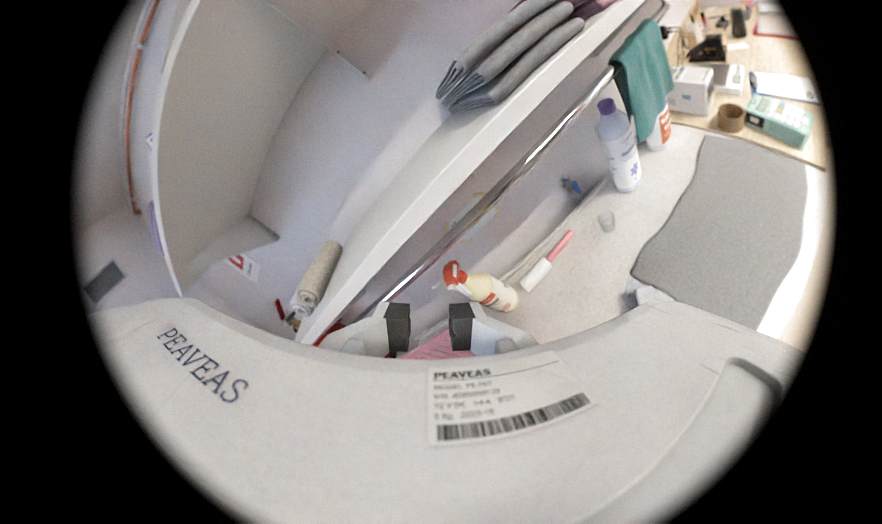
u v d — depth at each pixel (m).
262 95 0.192
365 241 0.212
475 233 0.522
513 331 0.055
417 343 0.771
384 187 0.416
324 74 0.280
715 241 0.150
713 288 0.123
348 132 0.346
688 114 0.276
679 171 0.273
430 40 0.294
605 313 0.284
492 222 0.517
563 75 0.120
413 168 0.261
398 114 0.353
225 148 0.173
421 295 0.601
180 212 0.112
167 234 0.088
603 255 0.364
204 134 0.116
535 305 0.428
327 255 0.316
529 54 0.120
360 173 0.390
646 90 0.171
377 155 0.381
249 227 0.339
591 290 0.341
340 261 0.309
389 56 0.295
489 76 0.126
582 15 0.128
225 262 0.392
